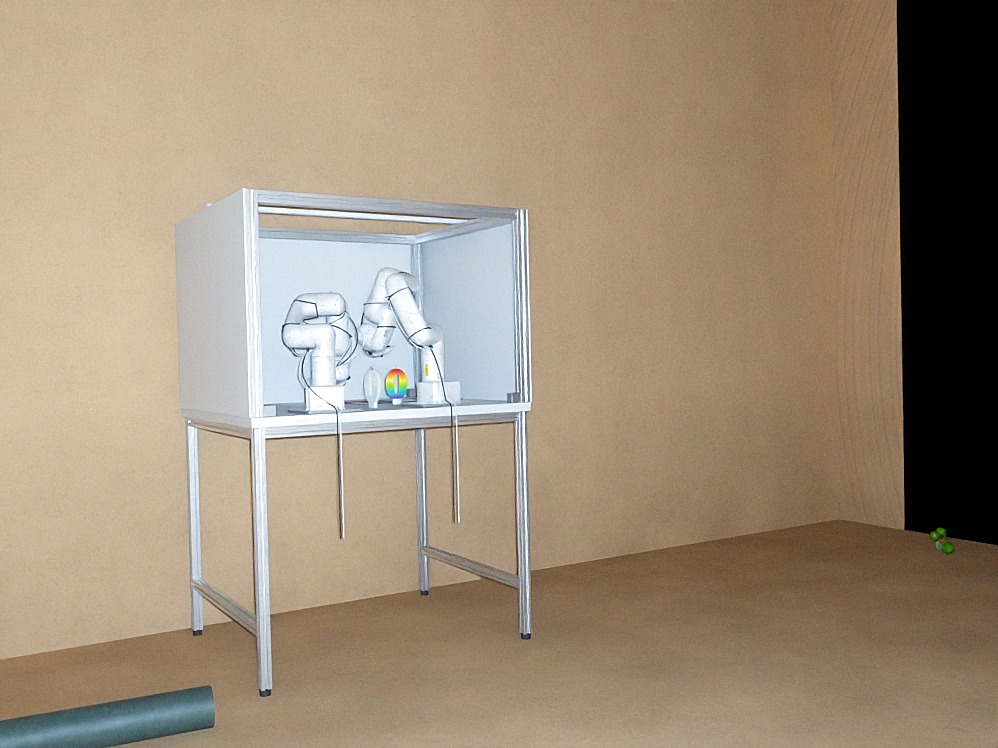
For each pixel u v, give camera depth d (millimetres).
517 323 3459
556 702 2839
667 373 5009
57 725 2502
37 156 3438
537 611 3843
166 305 3675
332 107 4027
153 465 3652
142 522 3632
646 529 4938
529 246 4552
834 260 5694
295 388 3868
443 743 2559
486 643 3434
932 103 5120
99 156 3547
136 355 3619
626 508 4868
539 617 3755
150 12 3641
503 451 4479
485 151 4422
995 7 4808
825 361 5655
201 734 2661
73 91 3500
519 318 3435
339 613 3884
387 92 4160
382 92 4148
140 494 3628
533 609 3874
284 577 3925
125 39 3594
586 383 4732
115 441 3580
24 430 3419
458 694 2926
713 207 5177
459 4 4347
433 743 2561
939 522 5160
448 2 4317
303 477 3967
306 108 3967
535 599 4030
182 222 3509
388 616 3822
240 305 2947
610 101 4804
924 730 2569
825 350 5655
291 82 3933
